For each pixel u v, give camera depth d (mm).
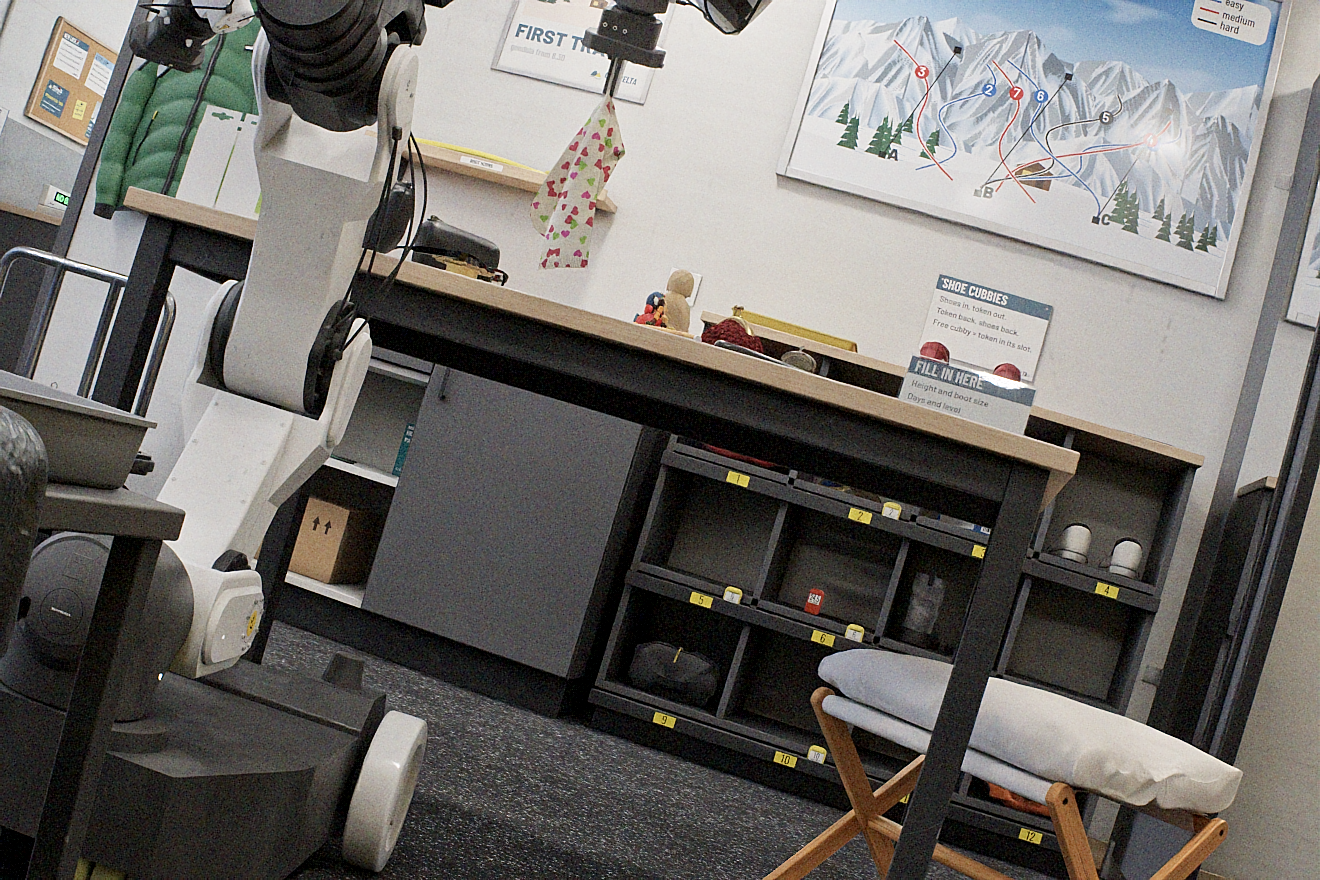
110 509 946
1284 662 3816
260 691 1908
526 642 3722
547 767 3078
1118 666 3807
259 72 1745
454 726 3211
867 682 2245
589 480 3725
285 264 1842
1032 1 4061
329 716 1903
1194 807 2049
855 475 2636
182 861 1464
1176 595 3884
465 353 2782
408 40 1843
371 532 4180
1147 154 3972
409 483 3808
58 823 1012
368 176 1815
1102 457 3920
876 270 4096
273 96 1758
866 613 4001
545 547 3732
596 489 3720
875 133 4113
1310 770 3779
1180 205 3946
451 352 2787
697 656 3778
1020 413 2549
